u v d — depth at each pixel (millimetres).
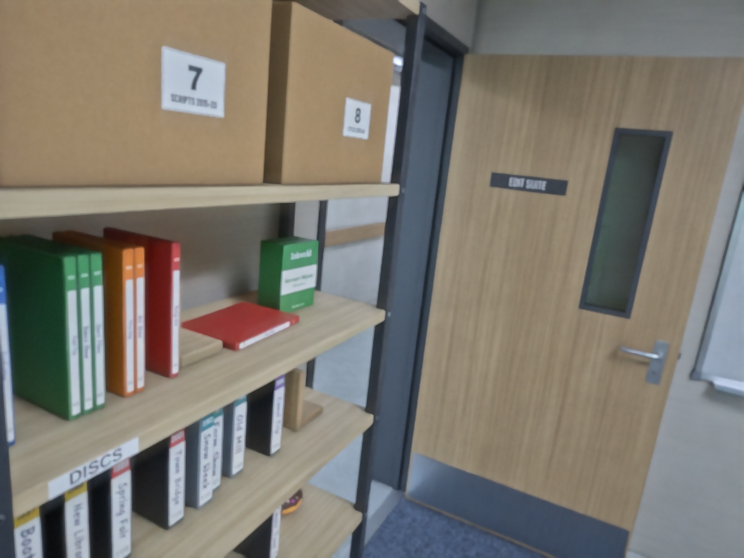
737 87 1710
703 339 1993
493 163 2108
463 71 2101
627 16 1943
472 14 2131
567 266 2045
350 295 5191
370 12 1006
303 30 717
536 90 1989
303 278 1065
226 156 635
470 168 2154
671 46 1897
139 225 896
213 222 1053
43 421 584
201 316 932
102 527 695
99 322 596
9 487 454
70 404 584
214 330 871
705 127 1767
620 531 2123
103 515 689
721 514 2081
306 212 1343
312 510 1243
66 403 585
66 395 583
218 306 1042
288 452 1012
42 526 652
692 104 1773
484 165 2126
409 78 1018
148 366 730
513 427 2258
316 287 1445
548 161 2012
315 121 786
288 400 1079
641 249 1916
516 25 2122
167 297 689
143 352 662
